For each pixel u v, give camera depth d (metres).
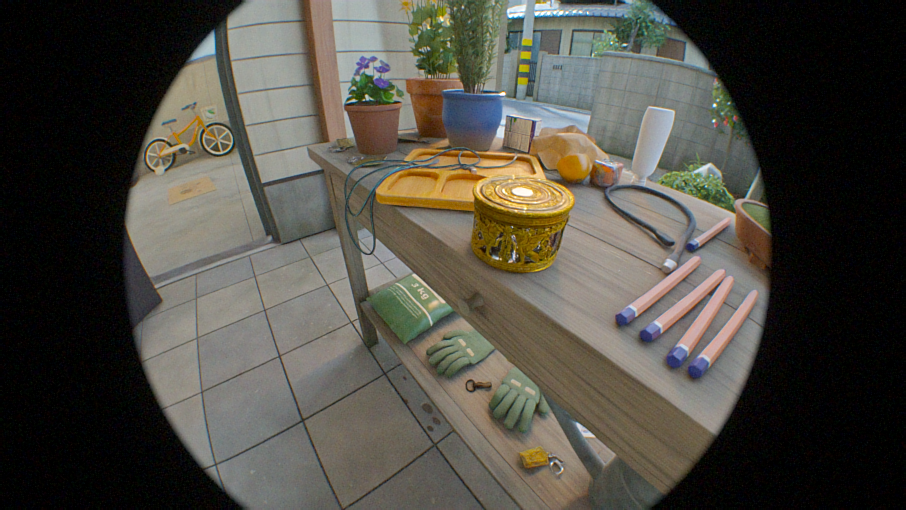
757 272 0.272
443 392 0.681
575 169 0.444
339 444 0.776
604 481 0.440
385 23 1.422
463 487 0.694
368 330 1.016
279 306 1.233
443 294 0.419
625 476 0.382
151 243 1.650
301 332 1.118
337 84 1.345
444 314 0.851
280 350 1.040
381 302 0.862
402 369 0.995
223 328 1.109
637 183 0.469
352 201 0.610
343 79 1.442
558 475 0.524
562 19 9.269
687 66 2.544
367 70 1.495
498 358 0.764
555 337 0.225
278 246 1.638
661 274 0.270
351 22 1.320
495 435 0.596
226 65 1.117
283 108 1.330
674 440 0.162
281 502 0.627
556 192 0.272
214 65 3.080
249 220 1.909
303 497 0.648
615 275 0.268
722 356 0.185
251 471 0.682
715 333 0.204
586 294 0.245
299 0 1.124
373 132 0.563
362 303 0.929
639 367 0.183
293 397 0.892
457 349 0.760
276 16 1.104
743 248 0.316
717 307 0.217
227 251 1.580
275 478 0.678
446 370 0.732
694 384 0.168
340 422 0.831
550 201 0.253
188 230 1.793
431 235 0.329
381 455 0.757
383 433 0.810
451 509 0.649
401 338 0.772
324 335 1.115
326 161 0.572
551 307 0.232
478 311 0.356
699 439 0.145
